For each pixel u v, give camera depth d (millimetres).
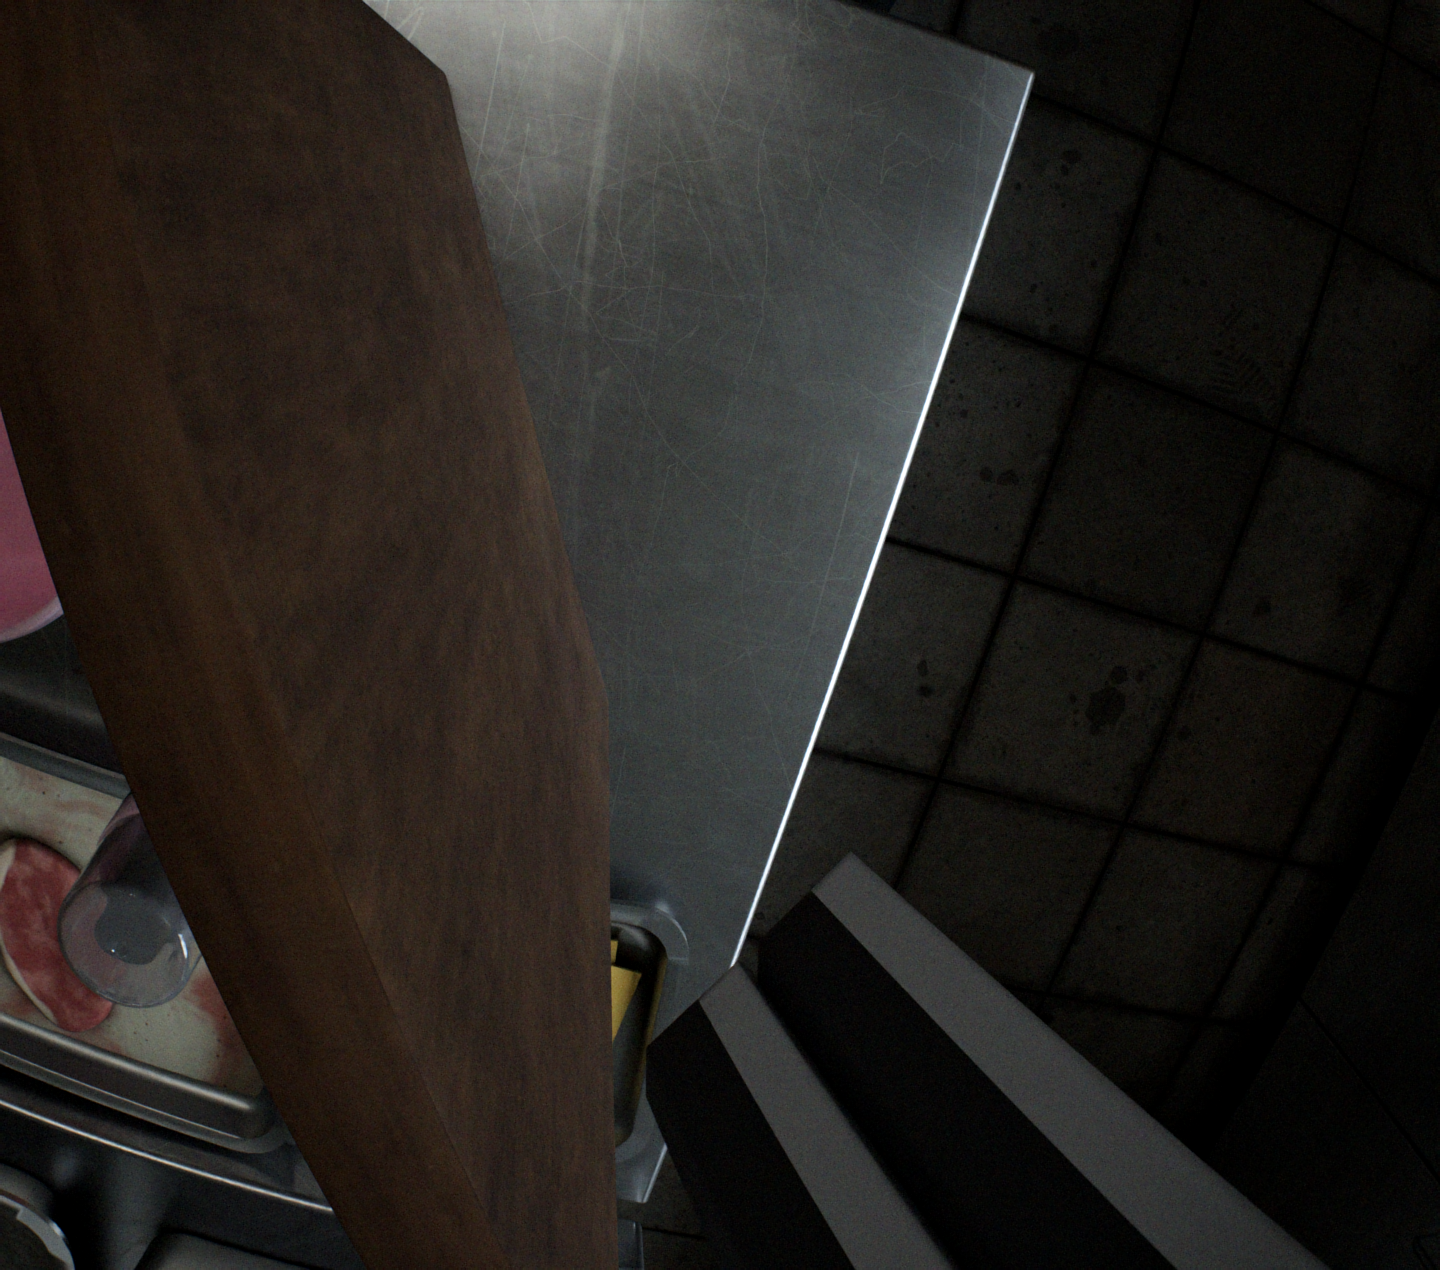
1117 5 1202
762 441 462
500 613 279
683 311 445
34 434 112
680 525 470
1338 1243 1232
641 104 421
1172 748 1481
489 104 416
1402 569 1433
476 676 234
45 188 105
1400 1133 1206
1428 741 1369
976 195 439
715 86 421
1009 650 1424
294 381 155
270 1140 520
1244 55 1225
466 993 168
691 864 514
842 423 462
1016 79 426
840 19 416
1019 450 1352
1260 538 1405
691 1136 58
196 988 513
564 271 438
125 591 118
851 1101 54
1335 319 1328
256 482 132
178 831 127
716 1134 57
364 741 151
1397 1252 1126
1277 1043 1495
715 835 511
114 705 122
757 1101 57
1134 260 1294
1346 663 1467
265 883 129
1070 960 1565
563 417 454
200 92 133
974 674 1430
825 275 445
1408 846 1357
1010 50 1214
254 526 128
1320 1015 1427
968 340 1310
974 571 1391
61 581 117
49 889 485
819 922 66
